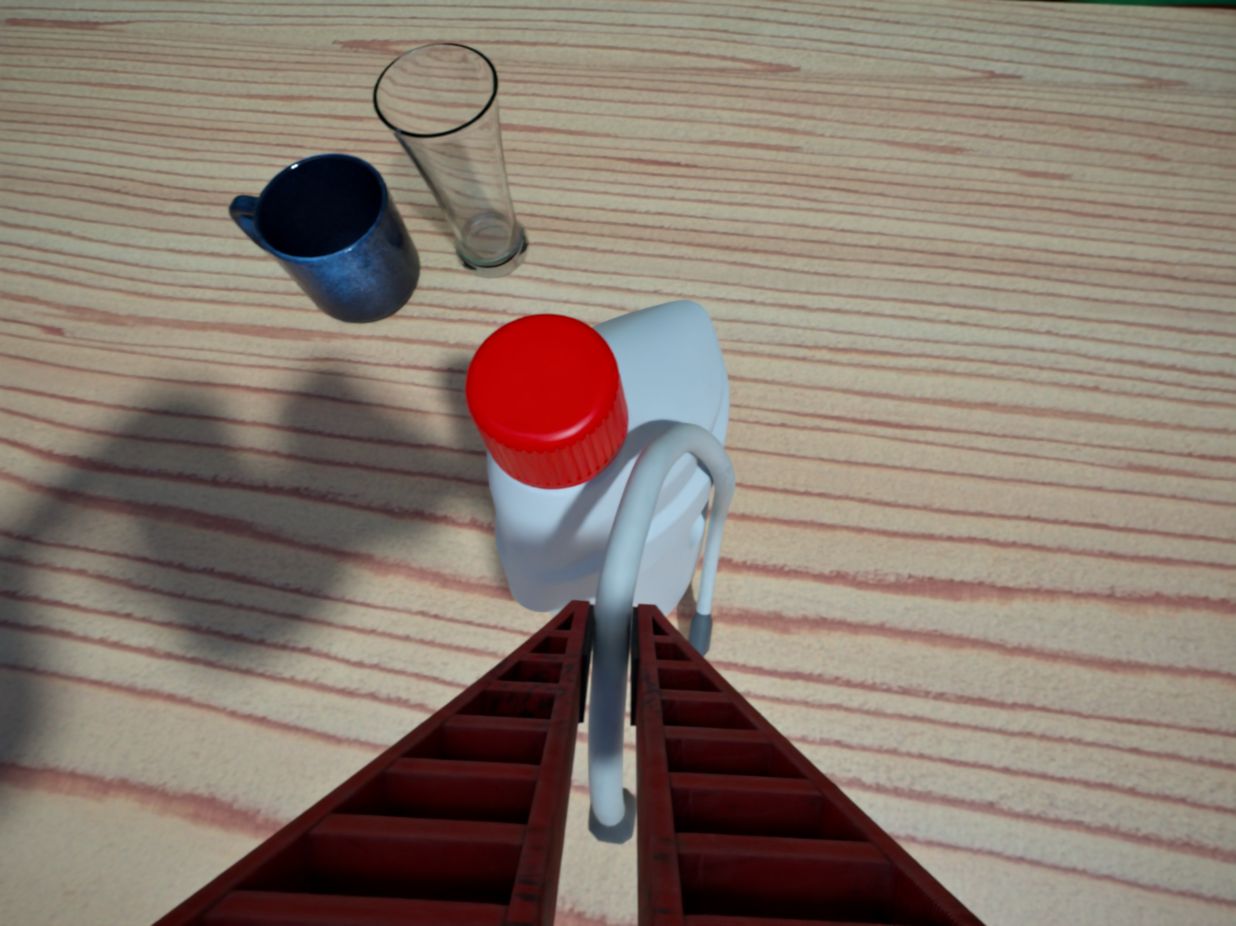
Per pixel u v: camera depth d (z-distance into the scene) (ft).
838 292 1.627
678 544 0.939
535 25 2.009
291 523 1.504
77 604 1.468
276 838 0.237
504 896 0.246
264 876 0.226
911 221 1.685
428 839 0.243
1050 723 1.272
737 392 1.550
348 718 1.351
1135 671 1.295
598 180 1.790
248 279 1.746
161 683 1.398
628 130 1.844
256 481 1.545
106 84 2.030
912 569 1.387
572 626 0.453
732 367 1.573
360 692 1.368
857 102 1.830
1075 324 1.559
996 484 1.439
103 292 1.759
